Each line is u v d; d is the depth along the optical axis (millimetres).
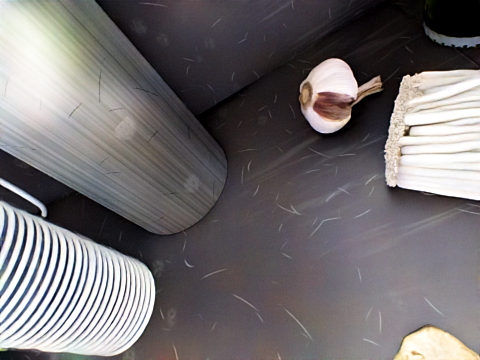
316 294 216
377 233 217
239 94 361
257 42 324
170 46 307
